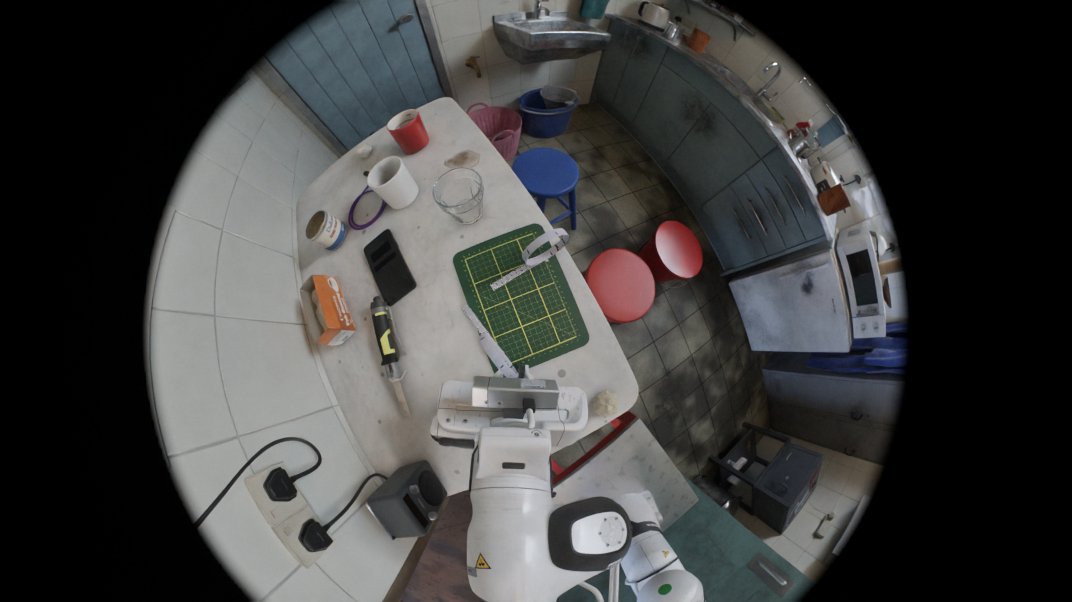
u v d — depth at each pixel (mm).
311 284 353
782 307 745
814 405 630
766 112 340
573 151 1183
